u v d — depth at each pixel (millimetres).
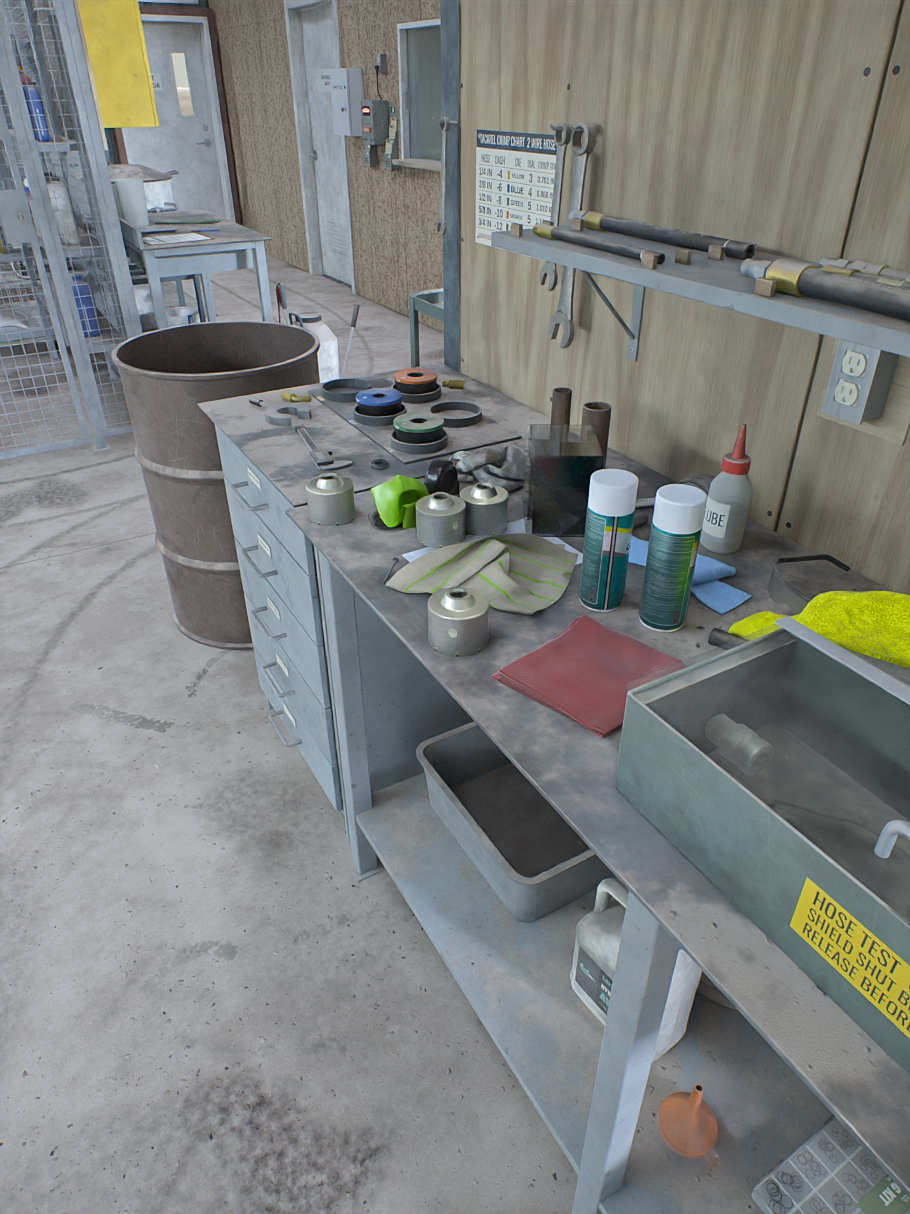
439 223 1859
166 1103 1422
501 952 1448
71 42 3196
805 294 922
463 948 1455
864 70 993
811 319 884
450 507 1246
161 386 2127
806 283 910
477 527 1285
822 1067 592
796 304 904
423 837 1670
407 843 1657
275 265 8108
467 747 1751
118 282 3682
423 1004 1576
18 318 5267
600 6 1325
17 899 1780
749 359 1263
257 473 1633
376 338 5751
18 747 2189
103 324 4271
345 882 1817
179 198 8775
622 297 1469
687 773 714
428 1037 1521
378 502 1315
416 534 1288
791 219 1134
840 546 1214
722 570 1171
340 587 1418
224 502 2296
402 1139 1374
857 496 1166
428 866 1608
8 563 3035
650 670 983
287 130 7264
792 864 630
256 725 2265
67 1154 1354
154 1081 1454
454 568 1175
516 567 1181
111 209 3529
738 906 704
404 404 1752
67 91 3395
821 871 605
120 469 3782
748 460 1173
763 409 1266
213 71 8200
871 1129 557
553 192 1493
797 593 1072
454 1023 1544
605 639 1035
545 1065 1281
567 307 1532
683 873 738
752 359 1258
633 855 756
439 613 998
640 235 1278
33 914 1747
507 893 1486
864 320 842
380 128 5679
